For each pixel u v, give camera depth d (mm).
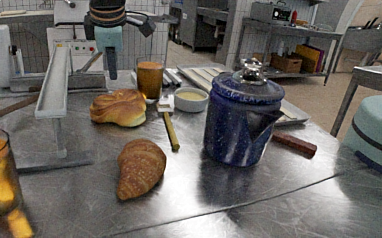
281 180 426
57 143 404
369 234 329
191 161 459
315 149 495
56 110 330
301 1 3577
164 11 3072
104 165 433
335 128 1517
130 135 525
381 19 4268
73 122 560
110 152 468
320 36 3214
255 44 3710
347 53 4450
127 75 879
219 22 4268
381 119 457
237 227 334
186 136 536
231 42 3570
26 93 667
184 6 5095
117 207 353
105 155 459
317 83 3789
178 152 481
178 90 689
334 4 4421
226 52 3637
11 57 683
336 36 3309
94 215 338
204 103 642
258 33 3632
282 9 2917
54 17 2081
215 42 5056
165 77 817
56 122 386
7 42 643
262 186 410
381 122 456
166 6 3051
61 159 422
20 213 327
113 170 423
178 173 426
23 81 657
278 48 3877
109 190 381
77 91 708
